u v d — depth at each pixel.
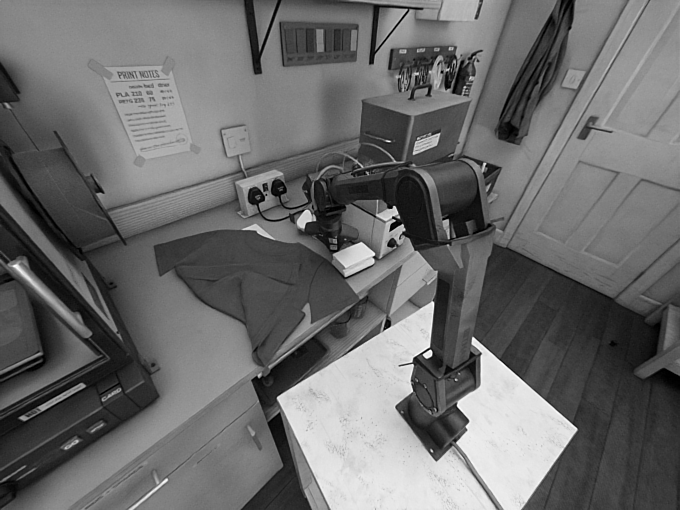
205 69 0.761
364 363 0.564
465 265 0.294
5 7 0.506
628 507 1.129
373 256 0.816
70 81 0.603
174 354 0.559
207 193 0.918
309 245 0.837
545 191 1.979
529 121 1.770
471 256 0.289
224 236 0.841
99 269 0.718
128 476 0.474
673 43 1.347
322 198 0.539
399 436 0.471
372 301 1.117
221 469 0.716
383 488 0.419
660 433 1.343
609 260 1.902
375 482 0.423
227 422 0.618
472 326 0.350
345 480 0.423
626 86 1.507
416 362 0.391
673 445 1.307
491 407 0.514
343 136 1.251
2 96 0.429
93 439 0.432
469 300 0.322
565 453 1.256
